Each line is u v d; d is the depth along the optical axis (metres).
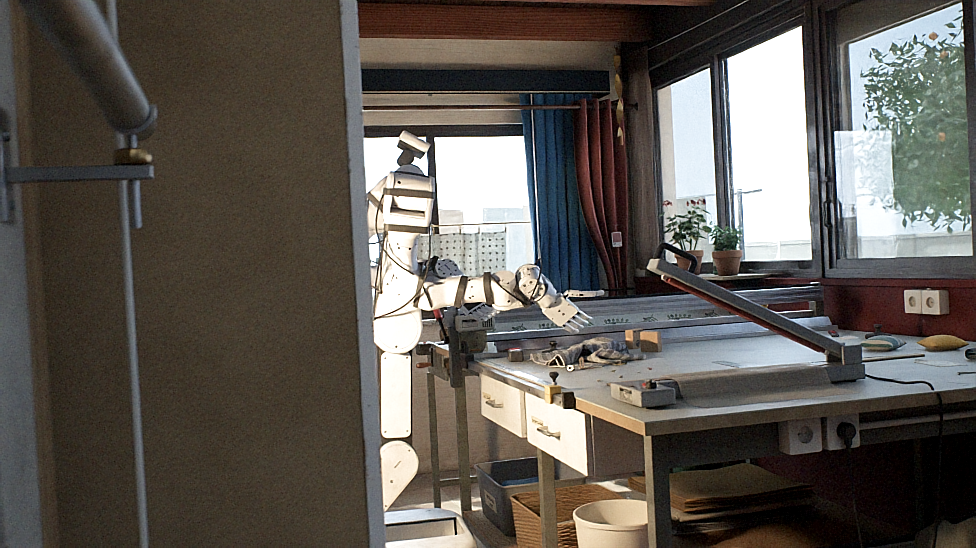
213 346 0.896
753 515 3.409
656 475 1.961
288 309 0.915
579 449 2.262
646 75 5.194
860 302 3.592
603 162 5.323
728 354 2.944
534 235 5.326
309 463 0.921
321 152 0.923
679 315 4.243
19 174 0.623
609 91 5.368
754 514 3.425
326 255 0.924
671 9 4.940
